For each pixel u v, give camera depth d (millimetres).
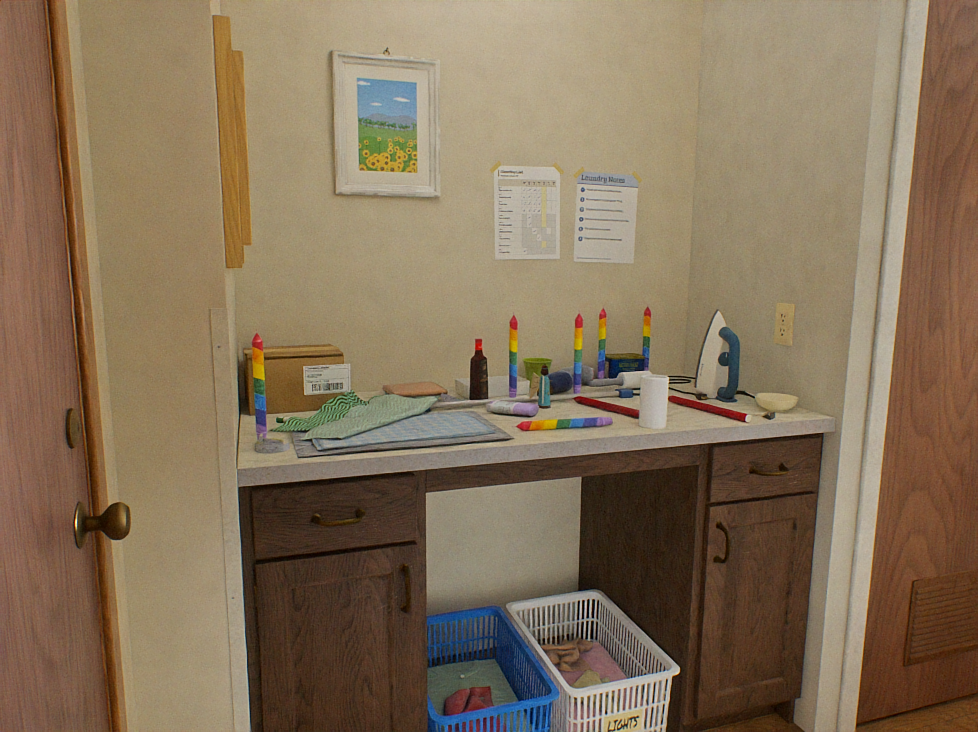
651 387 1660
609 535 2198
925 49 1673
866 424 1805
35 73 884
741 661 1850
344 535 1452
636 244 2301
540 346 2250
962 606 2027
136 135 1190
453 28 2009
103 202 1190
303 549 1429
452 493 2234
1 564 692
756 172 2044
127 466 1267
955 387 1893
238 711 1401
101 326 1197
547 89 2125
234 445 1319
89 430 1044
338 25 1912
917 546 1942
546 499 2344
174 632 1340
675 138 2286
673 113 2270
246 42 1848
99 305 1189
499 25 2049
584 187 2211
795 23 1874
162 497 1294
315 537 1433
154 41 1177
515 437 1591
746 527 1793
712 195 2242
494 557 2317
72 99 1009
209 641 1363
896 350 1806
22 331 788
